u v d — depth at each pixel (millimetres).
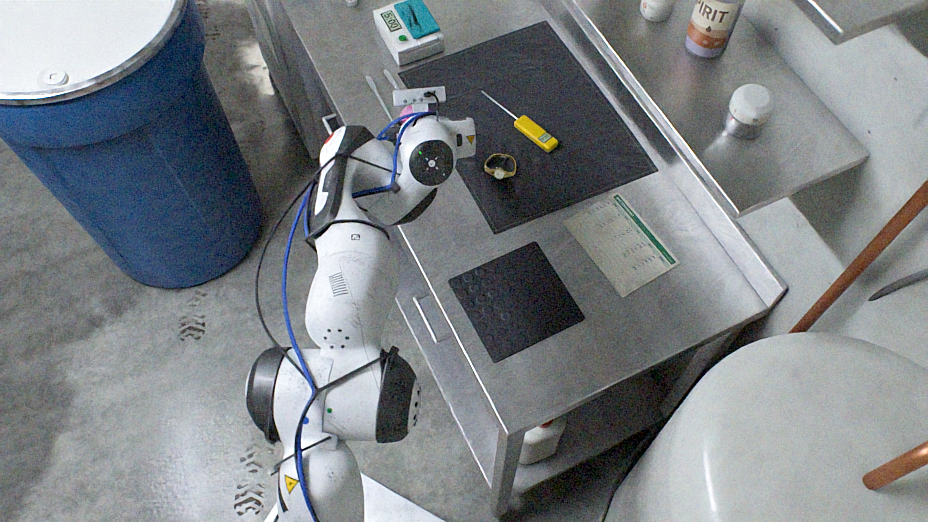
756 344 1152
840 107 1160
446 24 1891
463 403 2150
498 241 1592
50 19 1774
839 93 1151
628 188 1662
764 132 1157
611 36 1248
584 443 2100
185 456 2265
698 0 1159
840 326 1365
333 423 929
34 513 2180
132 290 2526
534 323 1499
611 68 1728
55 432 2294
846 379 1079
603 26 1258
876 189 1159
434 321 2270
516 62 1833
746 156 1134
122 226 2168
